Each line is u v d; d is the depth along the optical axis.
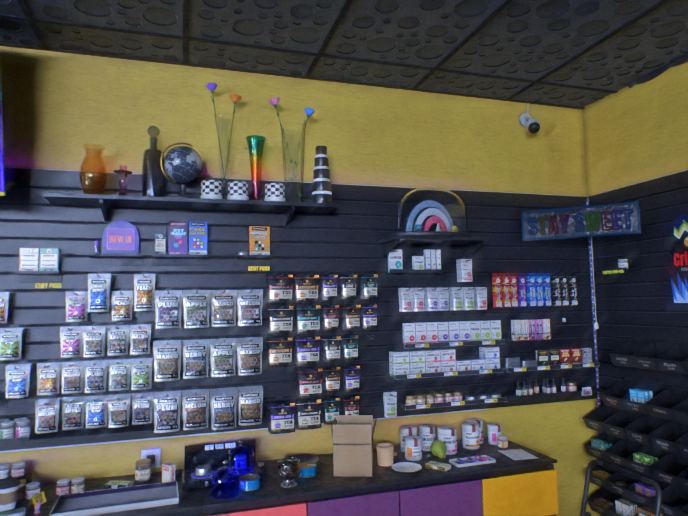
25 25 2.195
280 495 2.065
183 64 2.565
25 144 2.342
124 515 1.895
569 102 3.182
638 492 2.676
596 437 3.020
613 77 2.828
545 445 3.002
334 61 2.589
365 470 2.268
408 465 2.389
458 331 2.784
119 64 2.488
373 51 2.487
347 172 2.783
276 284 2.520
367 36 2.344
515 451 2.594
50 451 2.272
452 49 2.479
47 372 2.227
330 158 2.761
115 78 2.477
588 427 2.997
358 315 2.625
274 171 2.667
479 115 3.053
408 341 2.697
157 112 2.521
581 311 3.146
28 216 2.304
